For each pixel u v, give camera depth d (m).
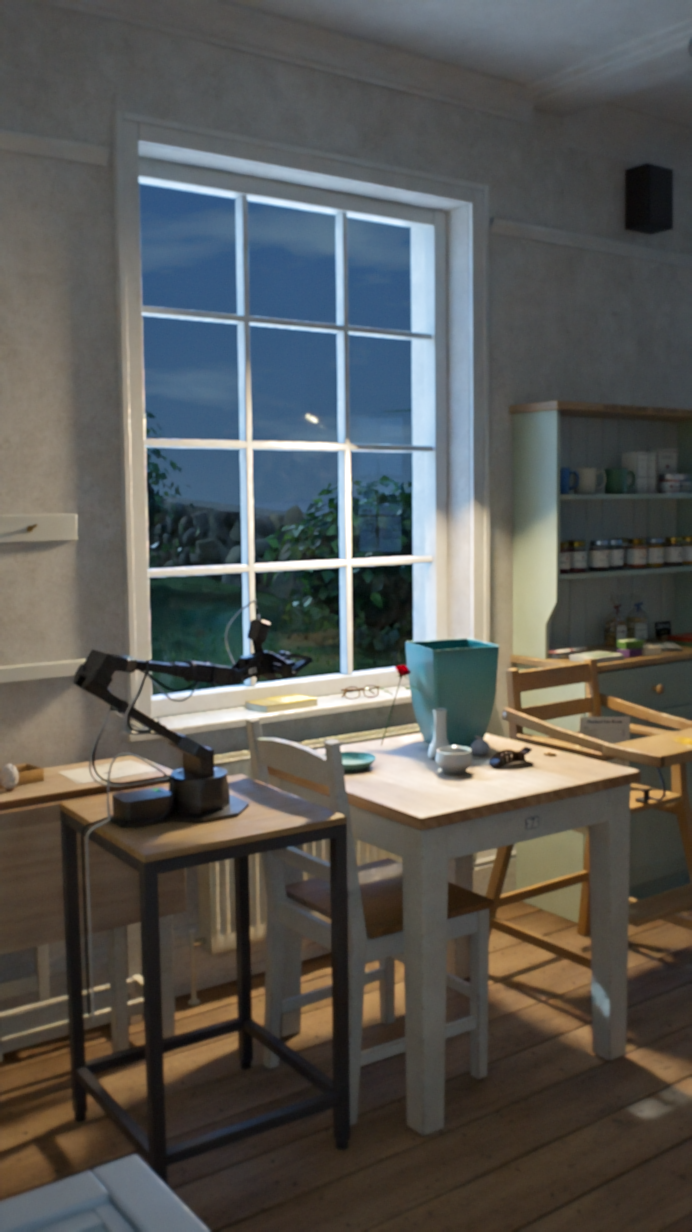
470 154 3.742
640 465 4.101
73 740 3.067
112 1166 0.965
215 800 2.446
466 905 2.726
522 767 2.873
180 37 3.109
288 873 2.981
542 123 3.922
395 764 2.923
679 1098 2.684
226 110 3.208
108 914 2.789
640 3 3.121
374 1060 2.618
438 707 3.051
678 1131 2.541
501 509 3.926
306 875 3.402
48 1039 2.798
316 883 2.898
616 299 4.196
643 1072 2.810
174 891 2.892
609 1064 2.856
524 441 3.887
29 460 2.945
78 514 3.033
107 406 3.060
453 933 2.713
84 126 2.968
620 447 4.243
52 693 3.023
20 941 2.661
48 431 2.969
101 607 3.089
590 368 4.138
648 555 4.164
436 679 3.037
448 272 3.850
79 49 2.945
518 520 3.934
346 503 3.693
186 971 3.293
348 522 3.702
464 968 3.370
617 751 2.965
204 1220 2.245
